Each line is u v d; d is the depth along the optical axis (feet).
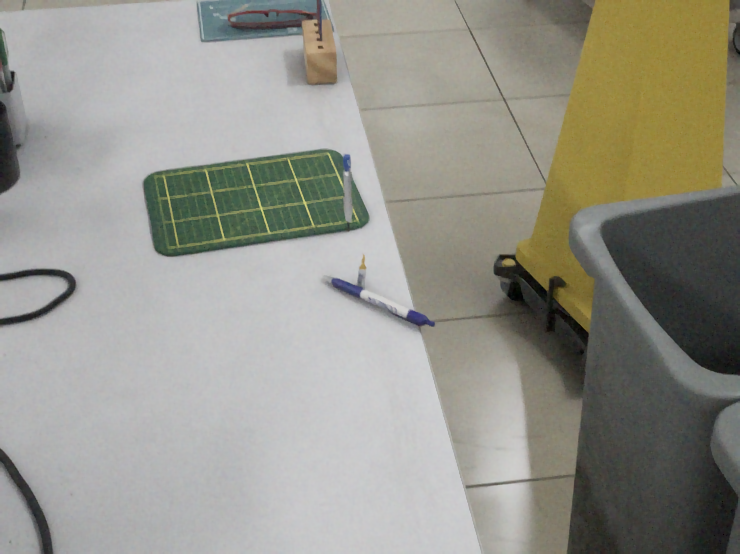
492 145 9.495
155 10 5.670
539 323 7.616
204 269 3.925
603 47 6.381
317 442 3.257
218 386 3.447
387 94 10.224
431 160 9.304
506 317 7.669
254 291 3.825
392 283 3.858
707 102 6.394
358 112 4.818
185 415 3.347
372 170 4.443
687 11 6.018
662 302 3.791
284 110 4.834
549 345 7.434
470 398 7.032
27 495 3.067
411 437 3.271
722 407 2.870
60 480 3.141
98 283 3.863
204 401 3.395
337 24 11.422
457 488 3.114
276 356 3.558
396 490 3.109
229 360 3.543
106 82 5.048
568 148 6.874
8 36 5.437
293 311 3.738
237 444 3.251
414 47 10.994
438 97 10.175
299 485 3.124
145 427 3.307
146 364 3.529
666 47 6.071
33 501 3.048
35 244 4.049
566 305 7.096
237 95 4.944
